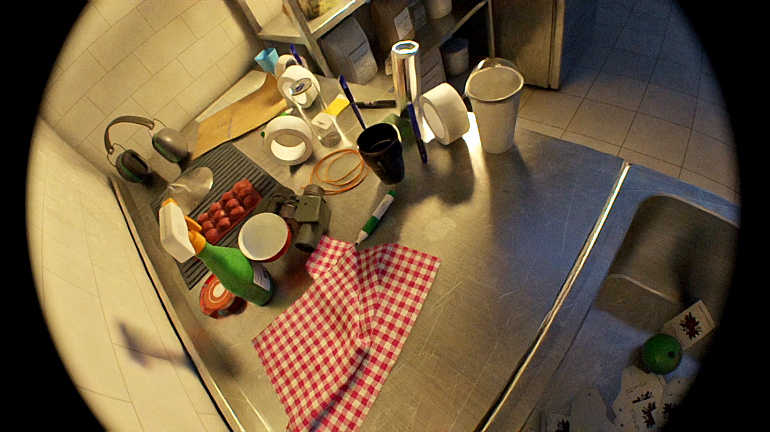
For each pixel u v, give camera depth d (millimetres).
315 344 475
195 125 1068
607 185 473
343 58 1241
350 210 611
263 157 809
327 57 1263
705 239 427
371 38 1571
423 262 498
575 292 403
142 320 450
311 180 698
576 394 542
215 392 415
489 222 504
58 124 791
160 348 426
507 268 453
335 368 440
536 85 1871
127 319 418
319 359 458
